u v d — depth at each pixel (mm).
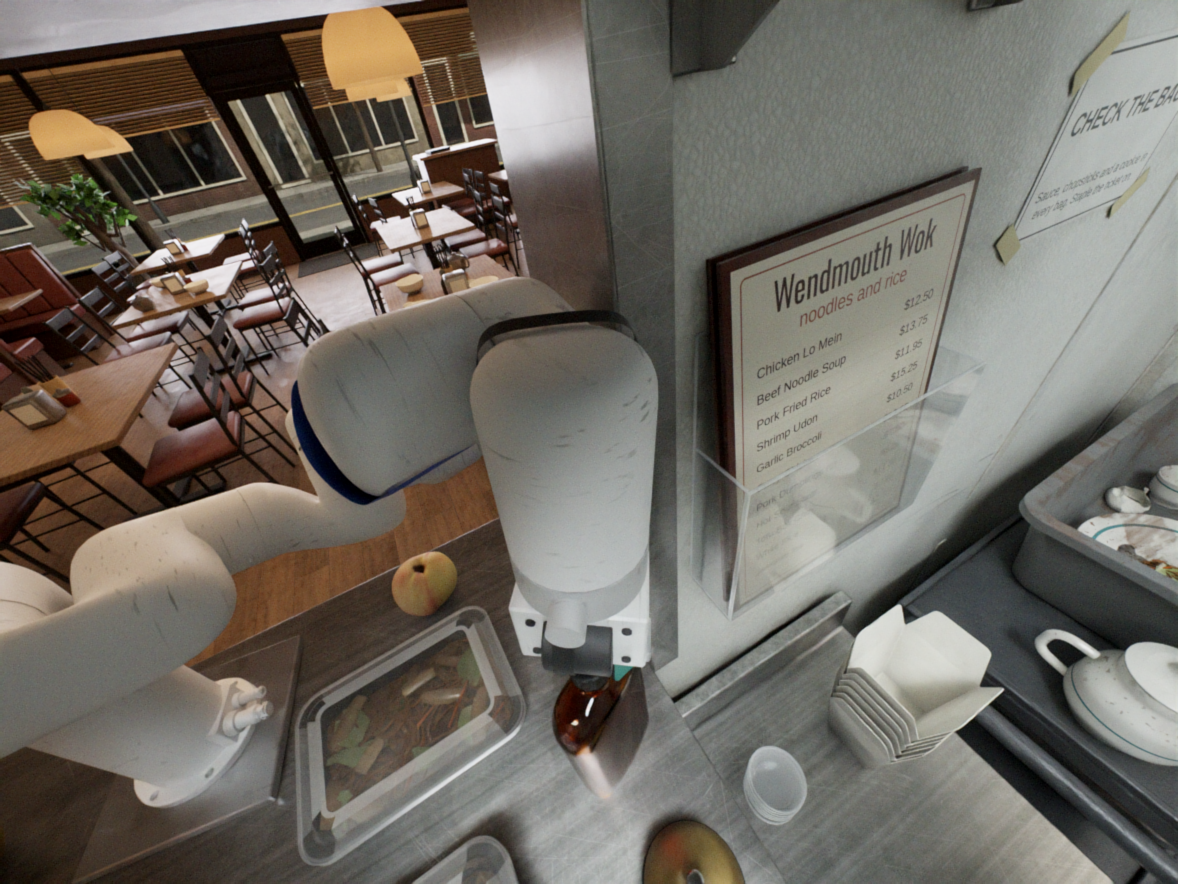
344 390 169
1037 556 675
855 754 571
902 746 461
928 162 271
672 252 215
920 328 323
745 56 185
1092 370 707
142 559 348
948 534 869
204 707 463
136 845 434
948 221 286
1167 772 539
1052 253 416
